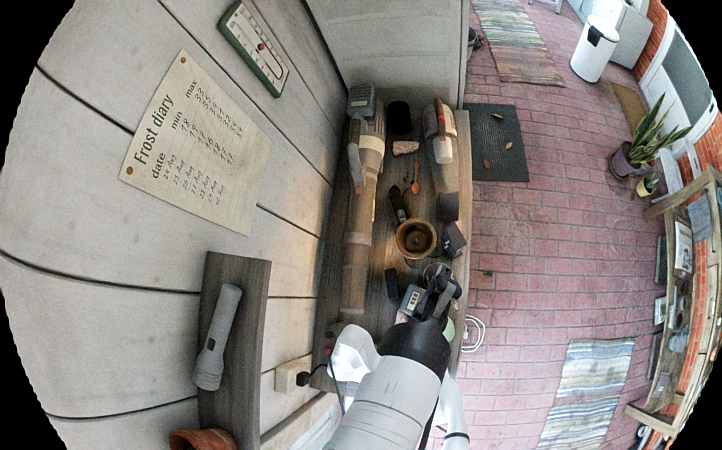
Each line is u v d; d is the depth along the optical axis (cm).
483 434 124.9
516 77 170.9
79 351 14.9
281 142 58.8
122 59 17.9
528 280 141.9
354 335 21.8
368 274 83.3
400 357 22.4
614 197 135.9
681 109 83.3
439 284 27.1
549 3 171.1
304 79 64.9
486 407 129.5
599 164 143.1
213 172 39.1
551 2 168.1
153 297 28.4
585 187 143.4
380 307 80.2
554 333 130.3
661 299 105.7
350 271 73.9
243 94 43.4
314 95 71.9
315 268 82.5
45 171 11.3
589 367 116.9
